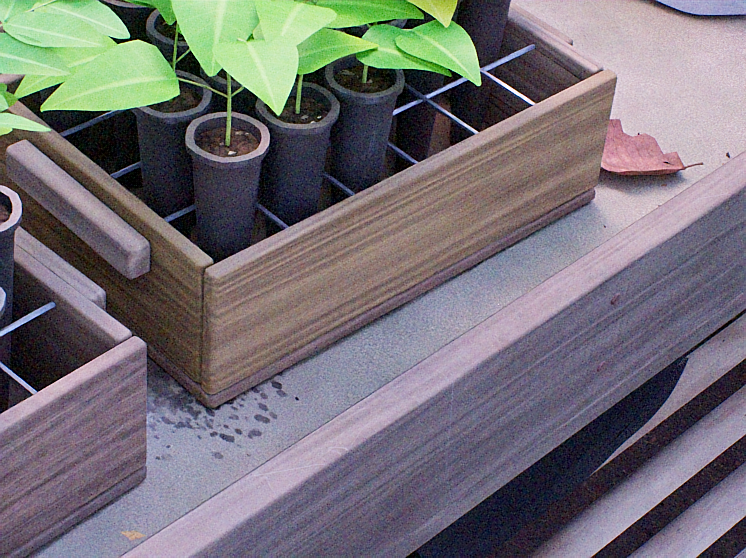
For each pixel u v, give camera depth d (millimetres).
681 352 1206
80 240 1047
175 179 1002
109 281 1040
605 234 1160
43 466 898
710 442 1739
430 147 1195
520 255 1137
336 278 1028
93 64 924
